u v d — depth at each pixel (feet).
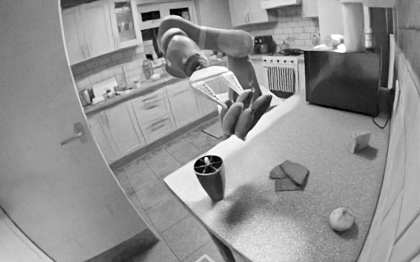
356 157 1.680
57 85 1.937
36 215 1.577
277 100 3.678
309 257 0.887
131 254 3.112
